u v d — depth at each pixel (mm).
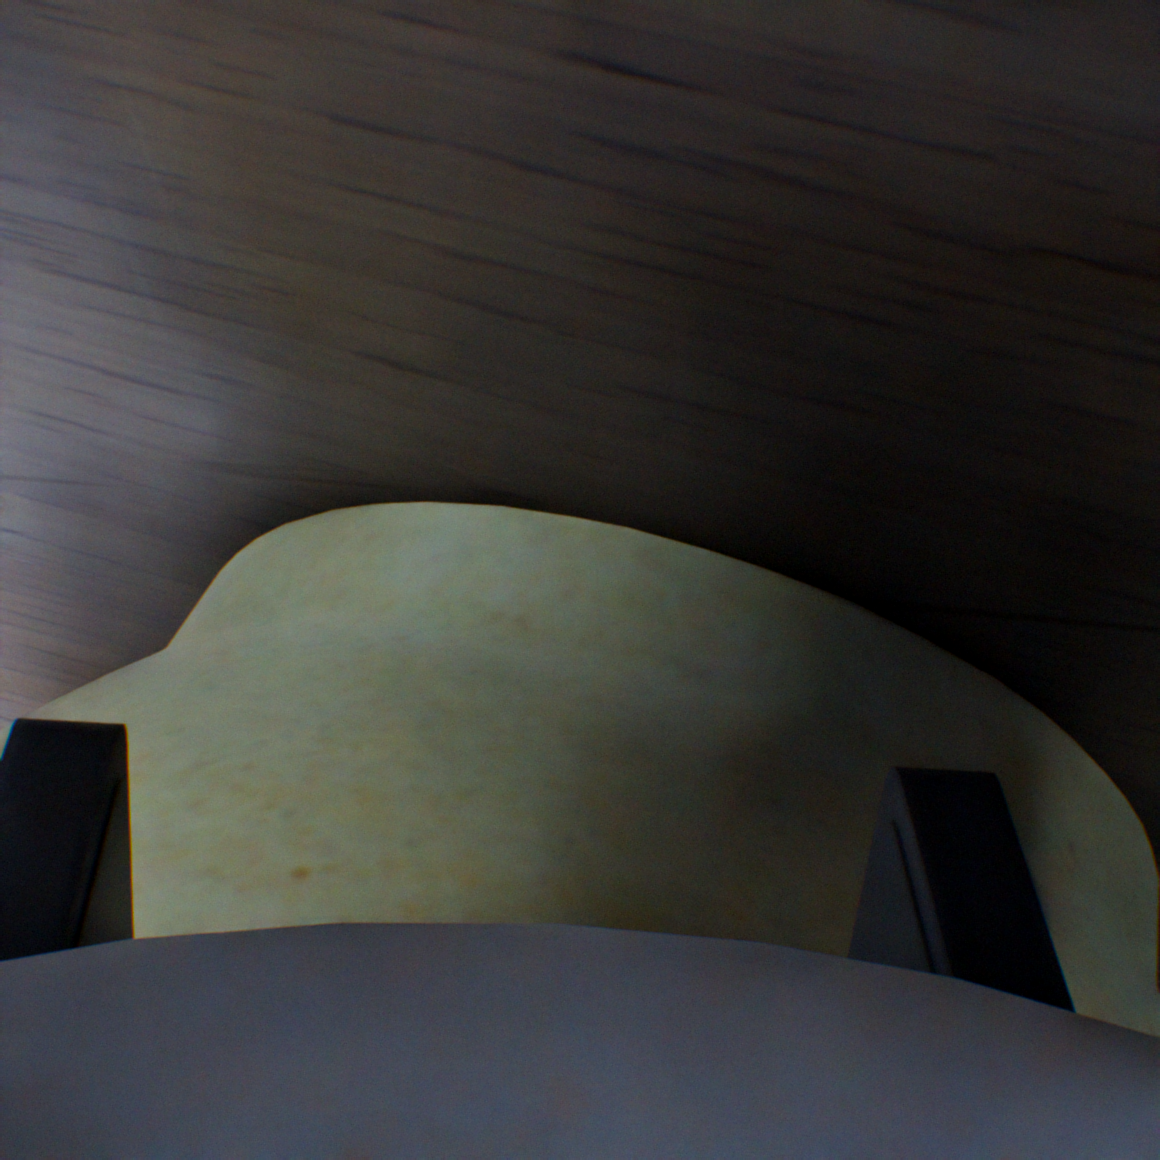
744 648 156
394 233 141
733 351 141
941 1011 51
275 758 140
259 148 138
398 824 133
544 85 123
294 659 154
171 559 202
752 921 132
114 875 79
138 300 160
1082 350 129
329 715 144
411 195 137
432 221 139
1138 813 184
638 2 114
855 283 130
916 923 77
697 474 157
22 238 158
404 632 157
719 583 159
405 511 169
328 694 147
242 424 173
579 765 140
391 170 135
